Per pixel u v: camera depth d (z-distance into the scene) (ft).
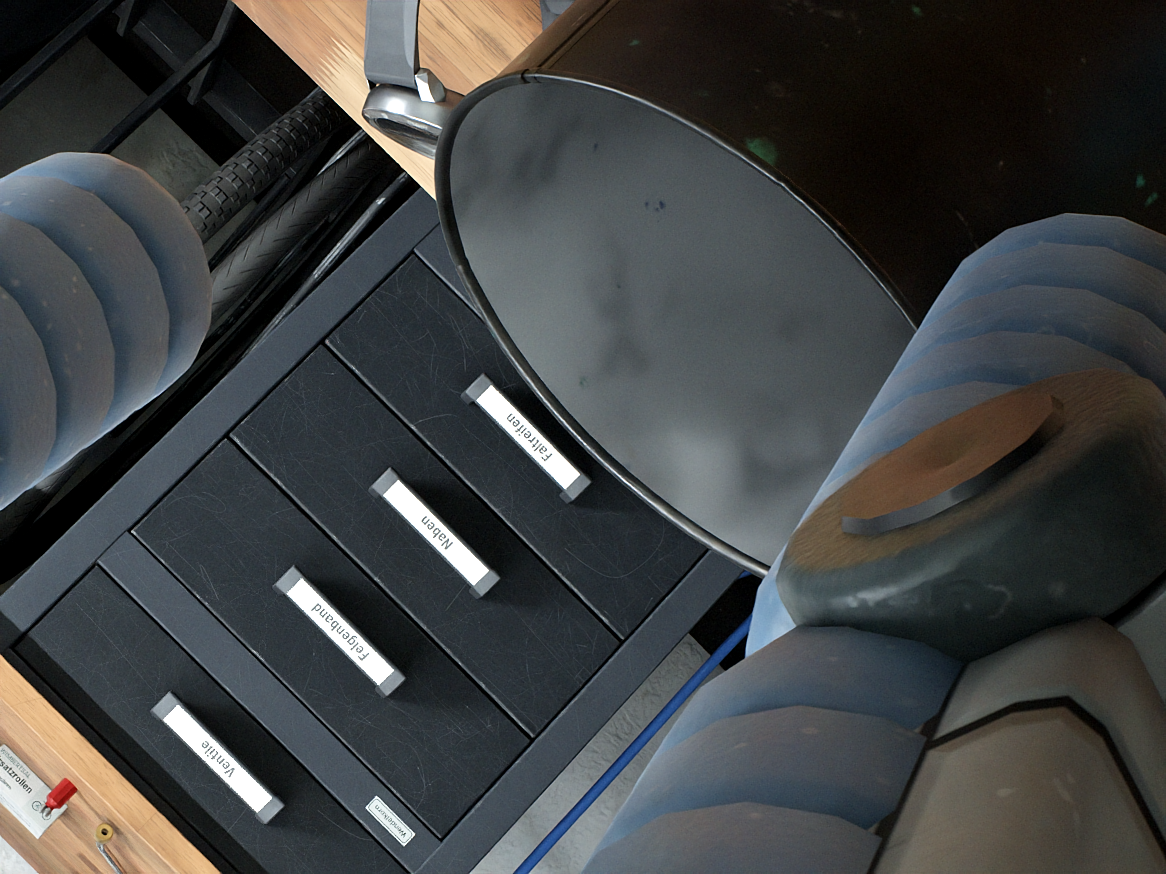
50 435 0.413
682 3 1.005
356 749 7.272
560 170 1.225
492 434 7.500
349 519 7.373
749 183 1.293
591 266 1.257
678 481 1.255
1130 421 0.246
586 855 9.880
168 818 7.134
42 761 7.263
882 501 0.261
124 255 0.430
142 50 9.682
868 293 1.290
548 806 9.879
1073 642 0.237
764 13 0.985
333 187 7.495
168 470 7.285
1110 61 0.985
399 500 7.298
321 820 7.221
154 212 0.440
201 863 7.029
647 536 7.545
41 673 7.131
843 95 0.959
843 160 0.950
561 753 7.382
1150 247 0.353
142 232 0.437
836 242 1.300
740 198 1.291
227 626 7.258
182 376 9.860
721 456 1.259
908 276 0.949
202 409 7.332
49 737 7.001
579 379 1.259
